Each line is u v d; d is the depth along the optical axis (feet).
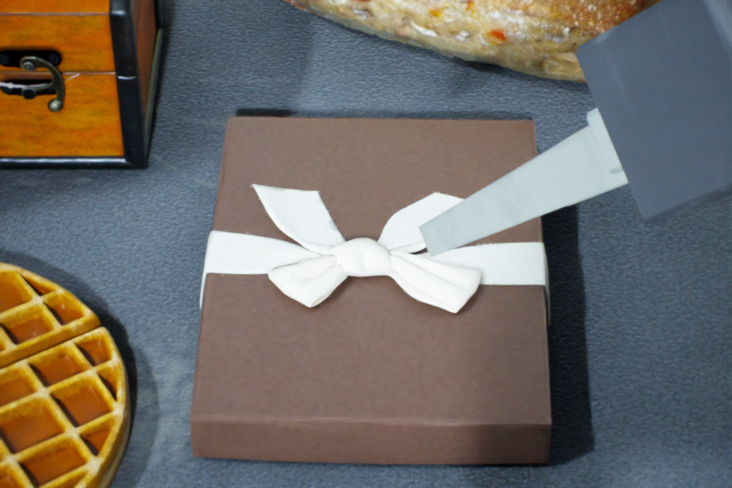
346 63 3.242
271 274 2.723
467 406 2.569
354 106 3.160
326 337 2.662
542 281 2.736
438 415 2.557
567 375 2.725
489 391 2.588
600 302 2.830
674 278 2.866
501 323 2.680
